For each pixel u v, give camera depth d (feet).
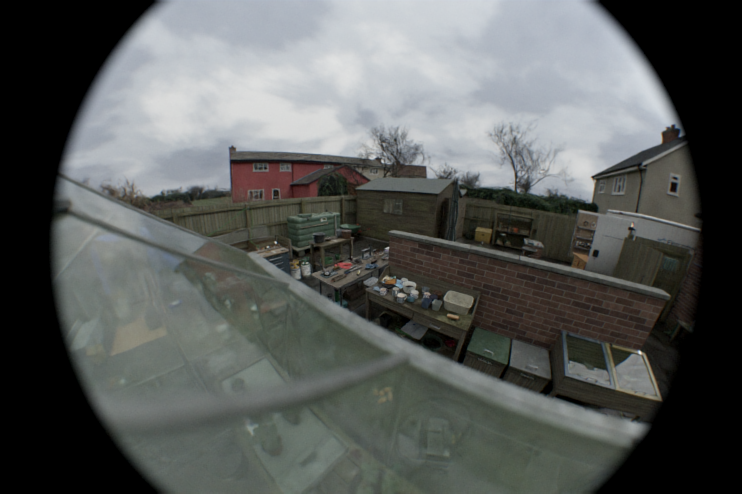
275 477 1.876
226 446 3.242
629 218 9.205
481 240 27.178
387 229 25.199
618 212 10.865
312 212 23.485
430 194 20.636
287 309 2.934
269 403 0.505
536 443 3.612
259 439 1.987
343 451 2.336
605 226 9.973
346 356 7.760
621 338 3.735
